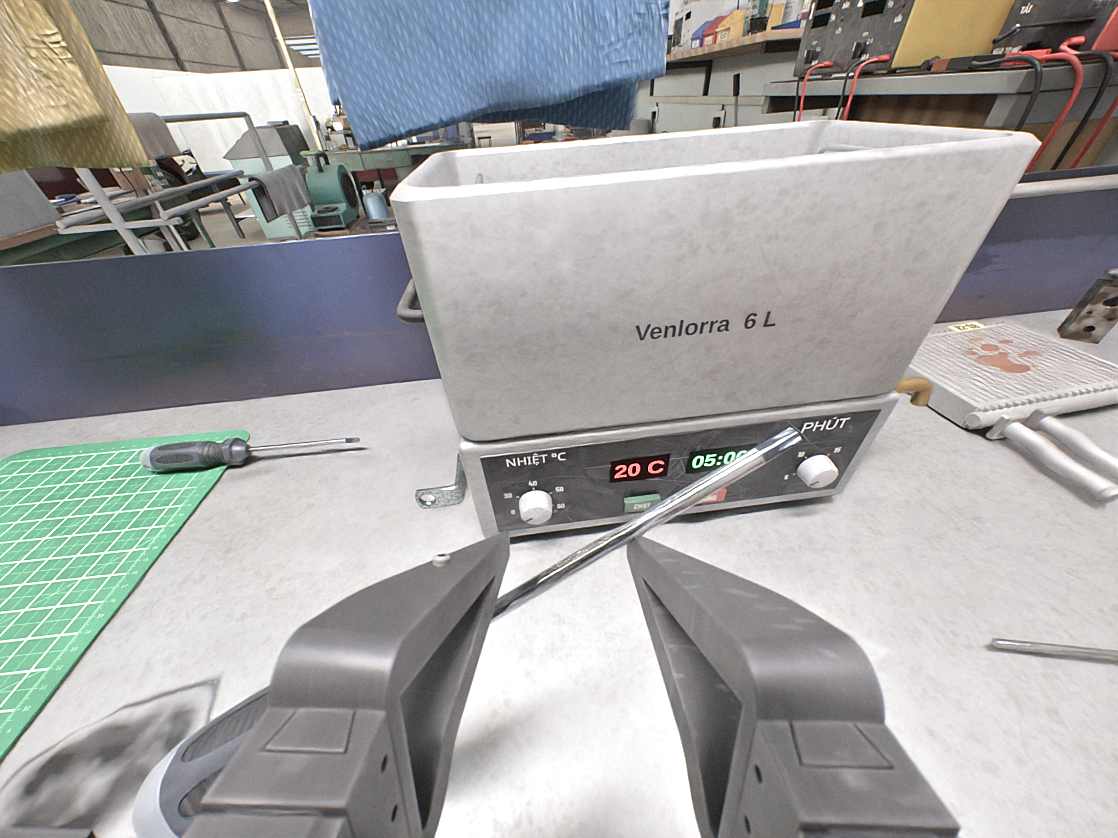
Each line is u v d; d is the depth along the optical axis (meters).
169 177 4.778
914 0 0.723
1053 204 0.519
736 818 0.068
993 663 0.266
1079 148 0.716
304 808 0.051
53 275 0.443
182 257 0.445
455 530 0.374
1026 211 0.521
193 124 4.213
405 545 0.364
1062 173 0.495
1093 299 0.530
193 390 0.548
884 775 0.053
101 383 0.527
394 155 3.725
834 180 0.194
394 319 0.517
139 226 1.405
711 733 0.086
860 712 0.060
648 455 0.299
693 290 0.221
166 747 0.257
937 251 0.223
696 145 0.325
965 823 0.211
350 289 0.487
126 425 0.536
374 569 0.347
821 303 0.235
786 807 0.052
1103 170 0.499
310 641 0.066
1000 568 0.316
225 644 0.305
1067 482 0.375
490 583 0.120
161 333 0.495
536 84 0.316
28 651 0.307
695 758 0.084
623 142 0.319
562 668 0.279
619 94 0.353
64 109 0.301
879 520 0.355
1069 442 0.391
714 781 0.082
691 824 0.217
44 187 3.490
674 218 0.196
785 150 0.335
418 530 0.376
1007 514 0.353
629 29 0.305
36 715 0.276
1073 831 0.207
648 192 0.188
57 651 0.306
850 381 0.277
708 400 0.273
